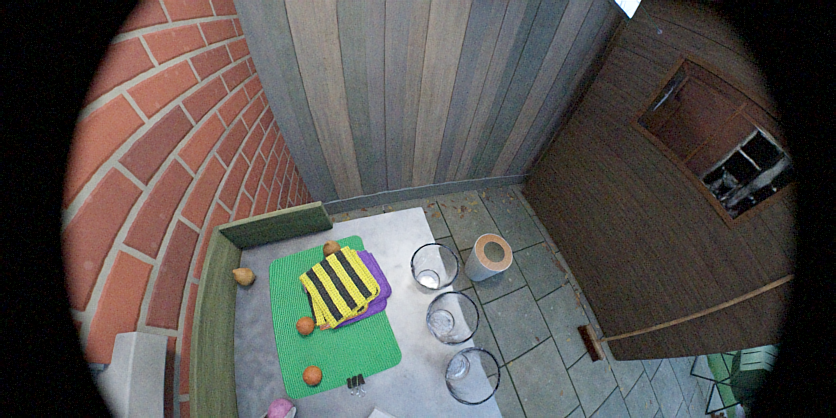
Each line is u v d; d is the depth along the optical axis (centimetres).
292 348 29.8
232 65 35.2
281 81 59.9
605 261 115.7
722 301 42.1
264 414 19.8
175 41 14.8
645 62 57.0
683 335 60.1
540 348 110.6
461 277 134.3
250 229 35.1
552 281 141.6
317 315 33.1
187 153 24.1
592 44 77.0
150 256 15.2
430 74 82.2
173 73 16.9
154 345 10.8
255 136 53.0
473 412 28.4
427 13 57.0
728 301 37.4
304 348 30.4
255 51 45.3
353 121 91.3
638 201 86.5
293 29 45.6
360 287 36.2
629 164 87.1
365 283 37.1
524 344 111.7
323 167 109.3
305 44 52.2
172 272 19.0
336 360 30.5
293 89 65.7
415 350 34.3
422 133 113.6
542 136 146.8
